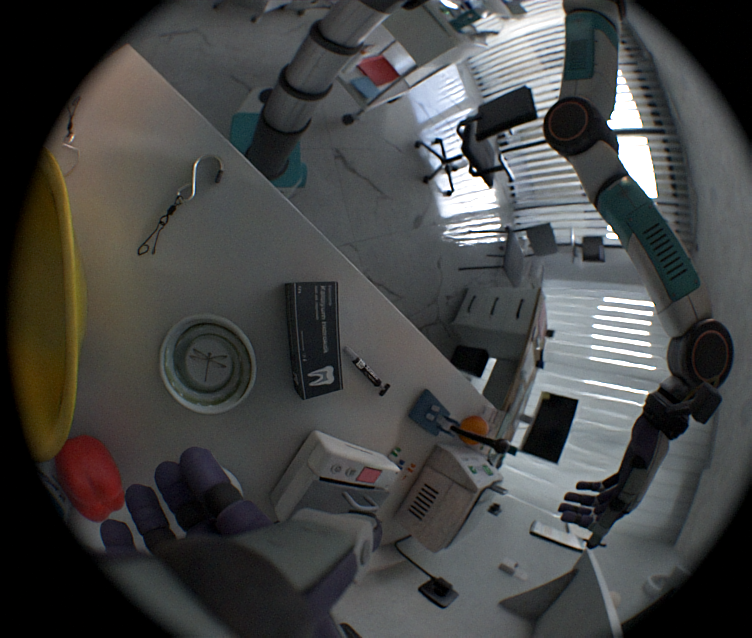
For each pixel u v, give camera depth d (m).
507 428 1.297
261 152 0.521
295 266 0.218
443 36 0.420
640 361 1.236
